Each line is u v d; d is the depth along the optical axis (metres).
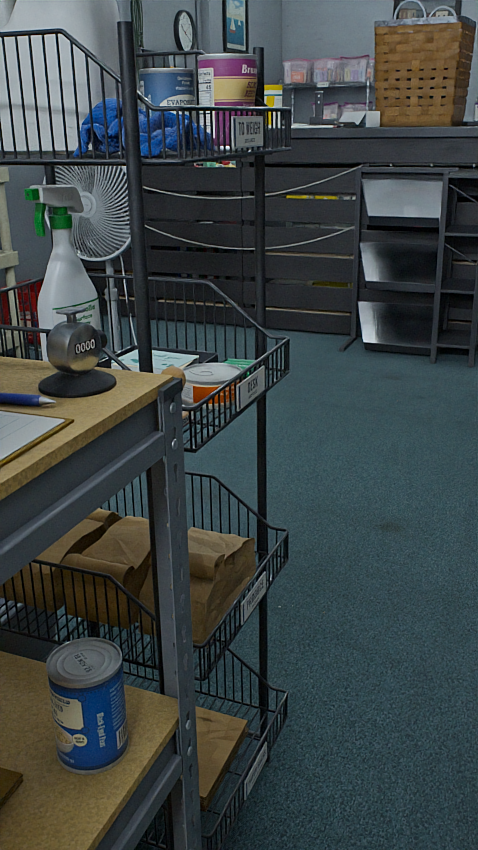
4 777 0.806
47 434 0.631
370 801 1.413
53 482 0.622
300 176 4.181
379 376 3.714
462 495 2.542
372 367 3.849
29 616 1.407
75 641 0.846
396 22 3.810
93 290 1.227
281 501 2.521
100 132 0.891
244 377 1.044
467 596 2.009
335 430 3.084
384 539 2.286
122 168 2.999
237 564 1.209
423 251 3.978
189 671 0.899
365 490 2.586
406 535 2.306
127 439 0.722
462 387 3.547
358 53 7.433
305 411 3.288
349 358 3.997
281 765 1.495
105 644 0.844
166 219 4.806
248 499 2.538
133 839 0.814
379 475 2.693
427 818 1.377
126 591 1.036
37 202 1.133
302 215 4.246
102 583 1.131
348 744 1.542
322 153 4.100
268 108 0.999
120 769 0.827
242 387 1.023
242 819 1.381
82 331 0.728
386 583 2.071
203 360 1.235
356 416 3.224
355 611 1.956
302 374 3.760
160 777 0.875
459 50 4.072
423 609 1.959
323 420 3.187
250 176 4.281
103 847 0.775
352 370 3.808
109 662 0.816
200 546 1.187
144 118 0.928
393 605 1.977
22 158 0.881
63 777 0.818
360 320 4.136
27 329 0.952
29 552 0.587
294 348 4.185
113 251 3.261
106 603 1.055
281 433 3.063
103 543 1.214
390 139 3.954
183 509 0.831
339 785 1.448
